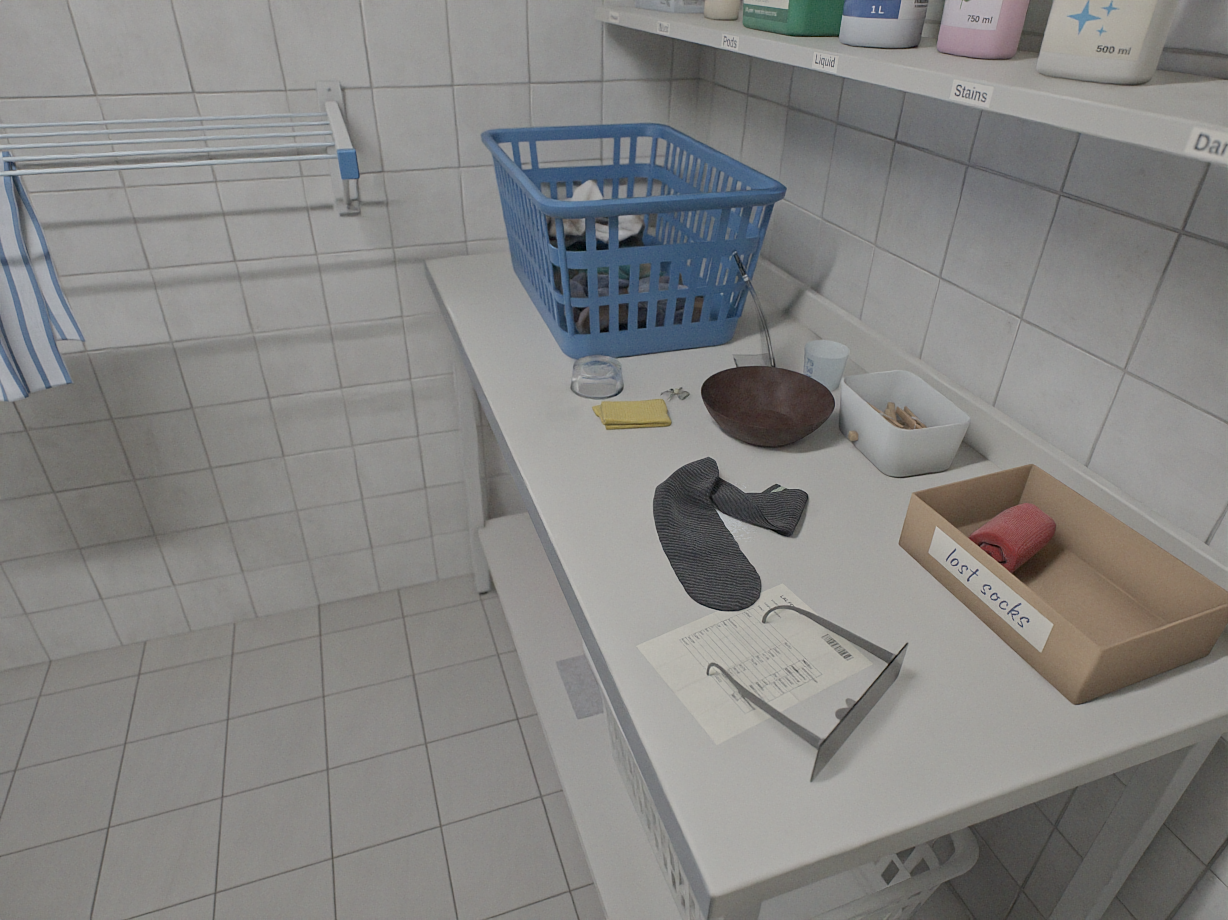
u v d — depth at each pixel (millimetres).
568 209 1071
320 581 2022
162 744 1694
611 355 1254
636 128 1578
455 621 2019
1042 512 834
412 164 1582
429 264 1626
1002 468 1004
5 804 1570
